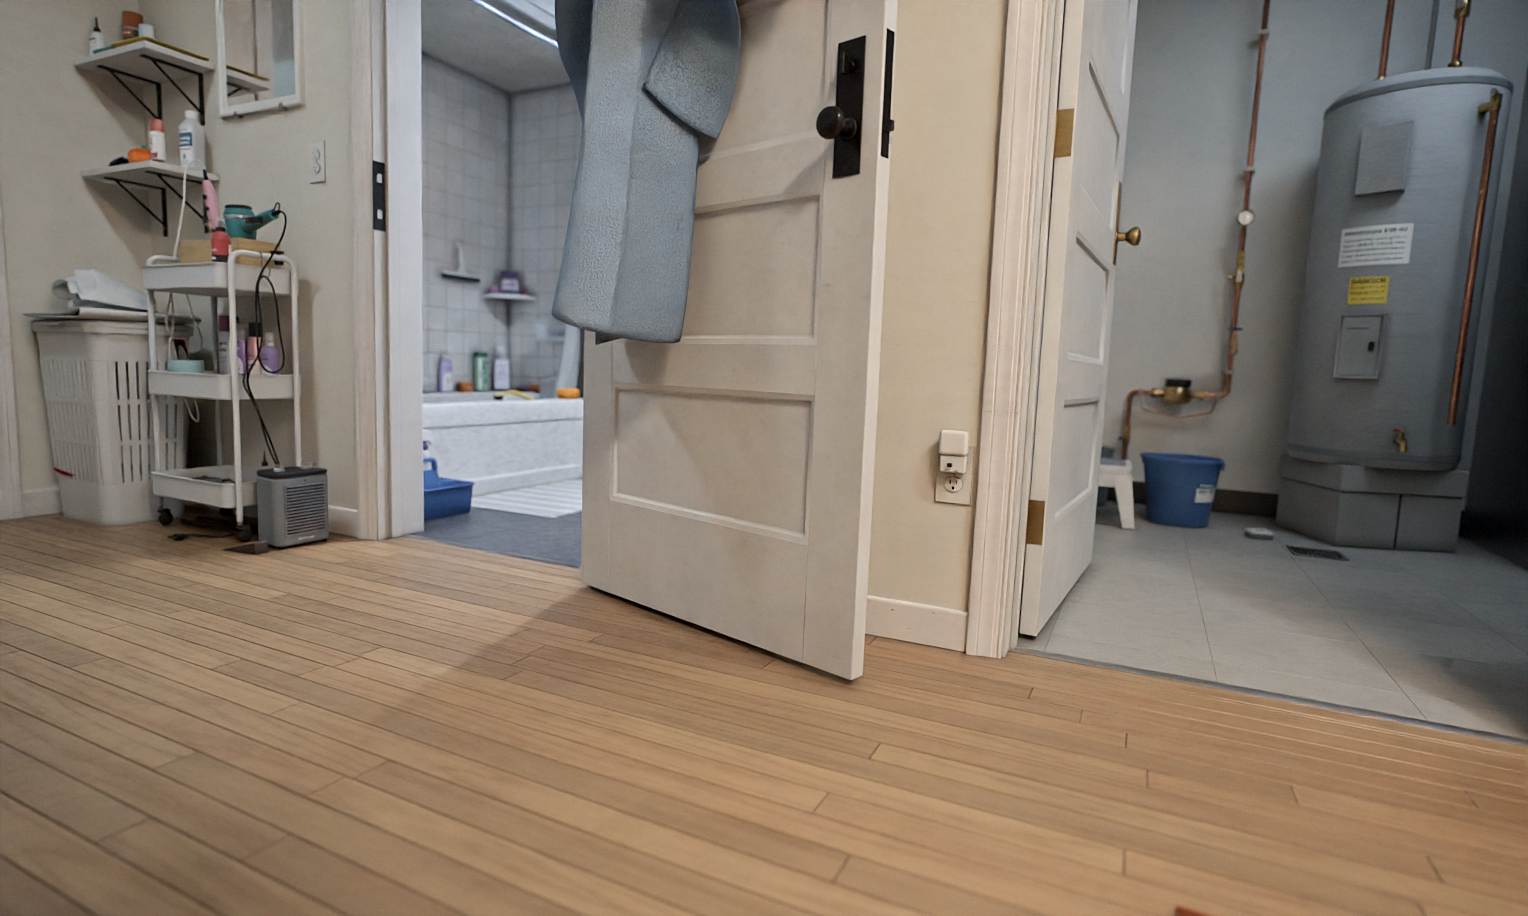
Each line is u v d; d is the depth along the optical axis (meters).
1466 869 0.916
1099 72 1.725
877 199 1.290
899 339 1.589
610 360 1.799
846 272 1.336
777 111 1.432
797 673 1.437
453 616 1.681
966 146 1.498
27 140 2.427
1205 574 2.288
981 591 1.546
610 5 1.438
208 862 0.846
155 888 0.803
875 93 1.275
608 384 1.809
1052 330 1.583
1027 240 1.457
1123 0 2.011
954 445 1.520
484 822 0.937
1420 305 2.616
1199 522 3.026
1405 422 2.661
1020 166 1.449
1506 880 0.899
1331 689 1.446
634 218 1.490
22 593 1.733
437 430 2.966
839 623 1.391
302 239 2.382
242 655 1.422
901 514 1.619
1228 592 2.098
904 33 1.531
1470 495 3.003
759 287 1.488
